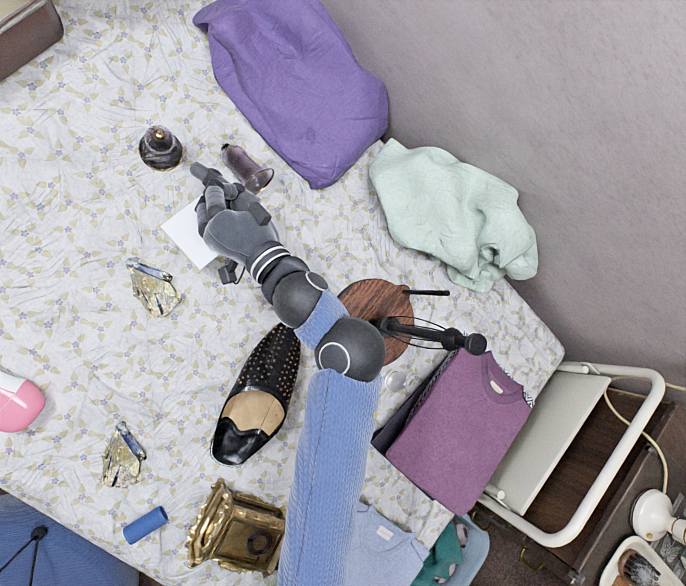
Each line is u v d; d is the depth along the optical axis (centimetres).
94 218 73.1
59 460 72.1
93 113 72.5
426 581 130.0
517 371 103.8
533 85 62.5
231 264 66.1
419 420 85.9
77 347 72.6
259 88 77.2
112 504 74.8
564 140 66.5
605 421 109.6
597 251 81.0
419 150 83.4
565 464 109.2
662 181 60.9
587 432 111.1
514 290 104.0
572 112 61.8
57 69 70.6
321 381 55.2
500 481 104.0
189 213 72.0
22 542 102.4
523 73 62.0
